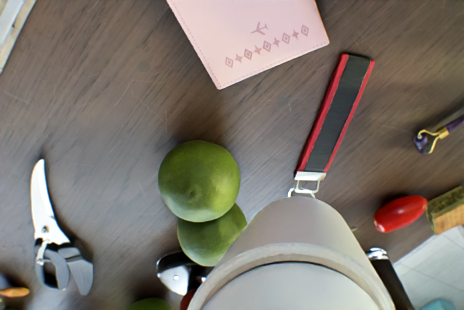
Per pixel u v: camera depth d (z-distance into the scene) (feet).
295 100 1.175
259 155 1.300
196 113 1.163
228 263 0.307
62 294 1.742
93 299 1.791
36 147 1.163
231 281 0.289
